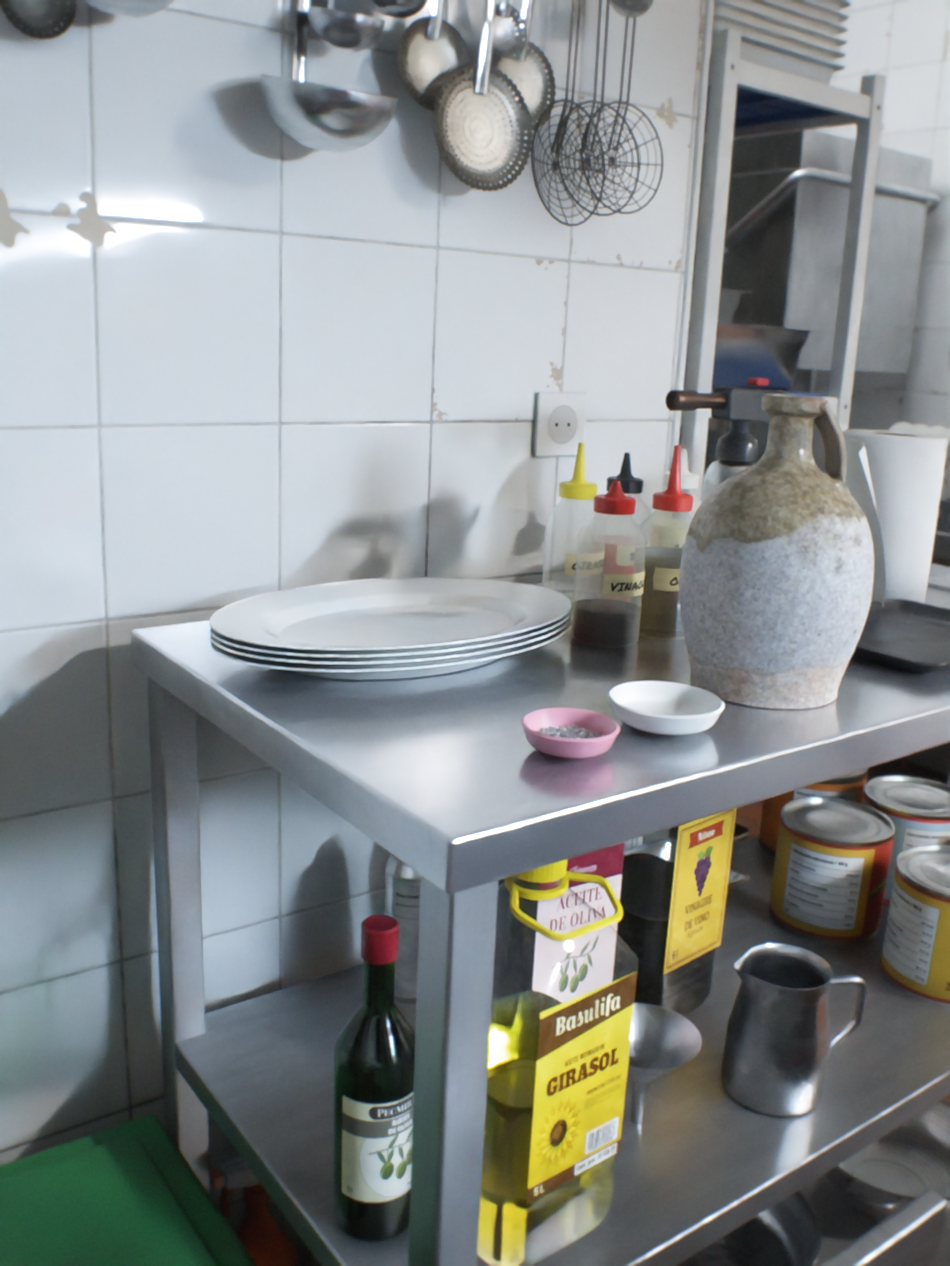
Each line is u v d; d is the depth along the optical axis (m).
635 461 1.594
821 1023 1.165
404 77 1.211
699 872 1.291
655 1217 1.031
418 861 0.748
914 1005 1.391
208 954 1.370
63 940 1.254
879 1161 1.734
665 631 1.215
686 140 1.511
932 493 1.382
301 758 0.873
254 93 1.156
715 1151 1.122
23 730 1.173
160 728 1.162
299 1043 1.268
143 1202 1.137
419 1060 0.803
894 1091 1.223
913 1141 1.752
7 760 1.170
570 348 1.479
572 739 0.836
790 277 3.121
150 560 1.211
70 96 1.054
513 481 1.475
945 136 3.444
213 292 1.182
